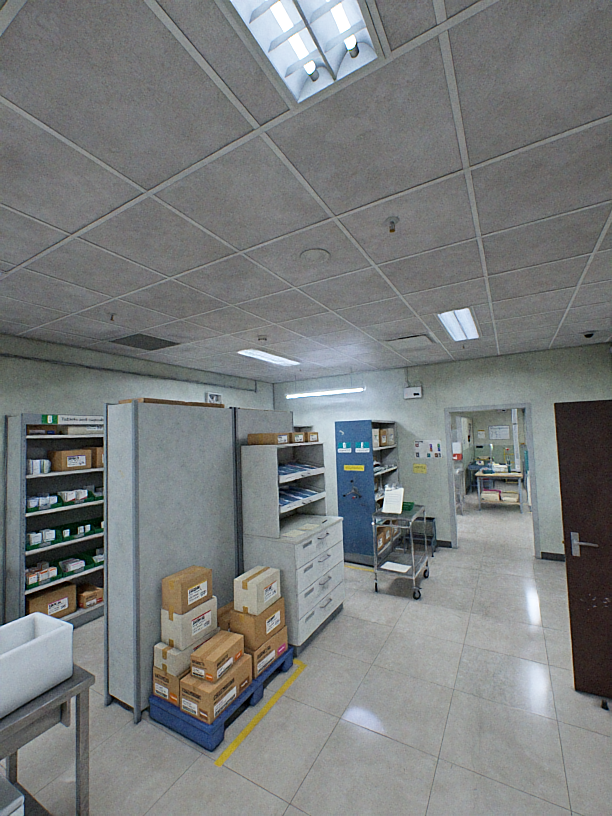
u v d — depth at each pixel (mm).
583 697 2383
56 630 1402
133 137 1258
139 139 1268
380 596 3953
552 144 1352
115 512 2486
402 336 4020
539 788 1793
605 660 2373
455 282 2599
